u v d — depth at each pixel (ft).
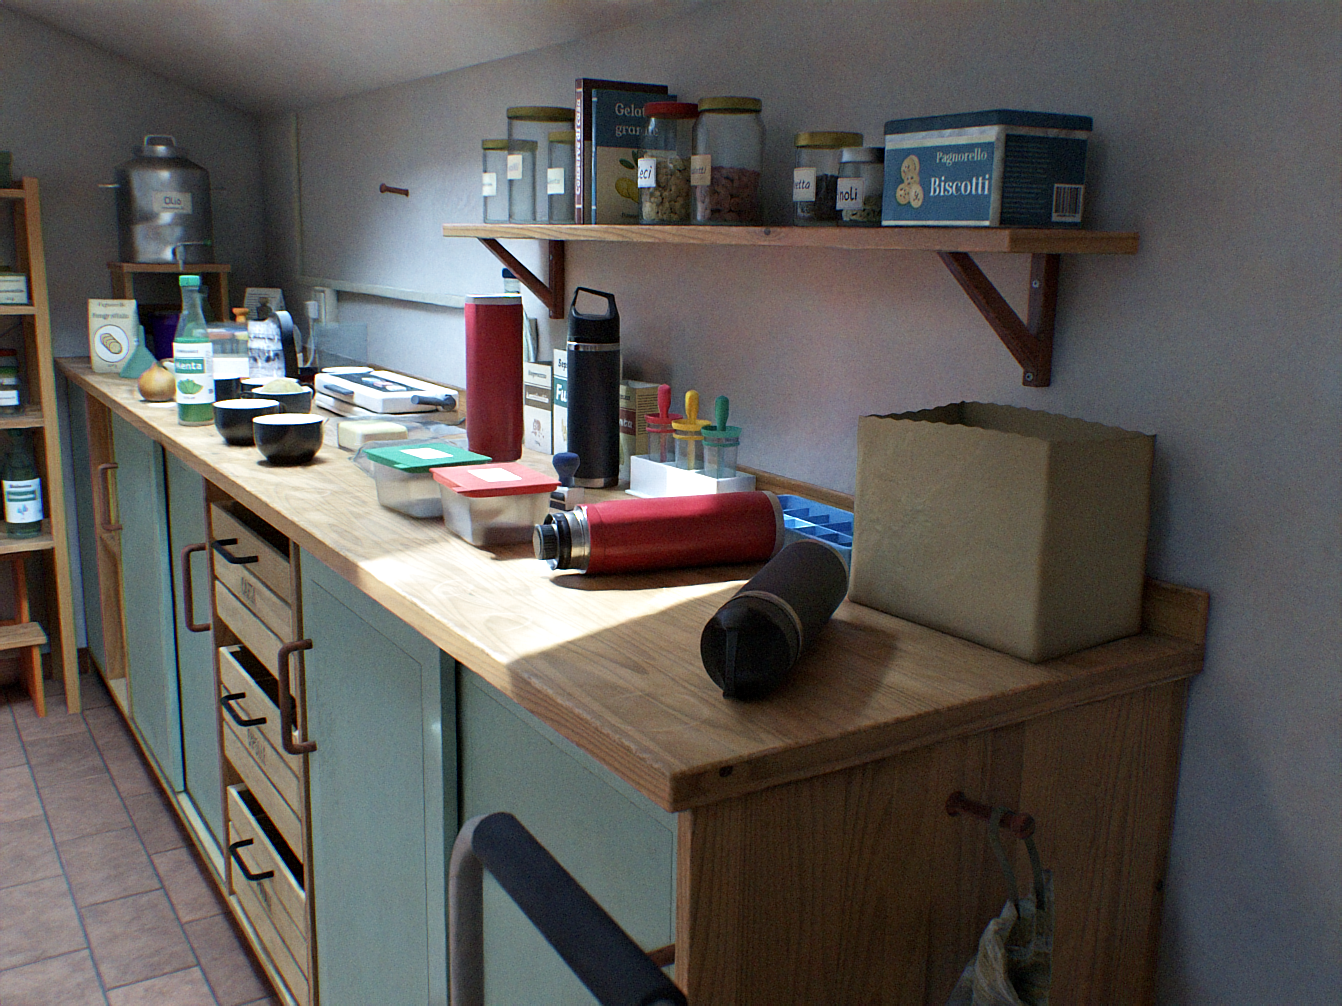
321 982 5.763
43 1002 6.709
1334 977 3.472
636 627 3.742
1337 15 3.220
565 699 3.156
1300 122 3.328
